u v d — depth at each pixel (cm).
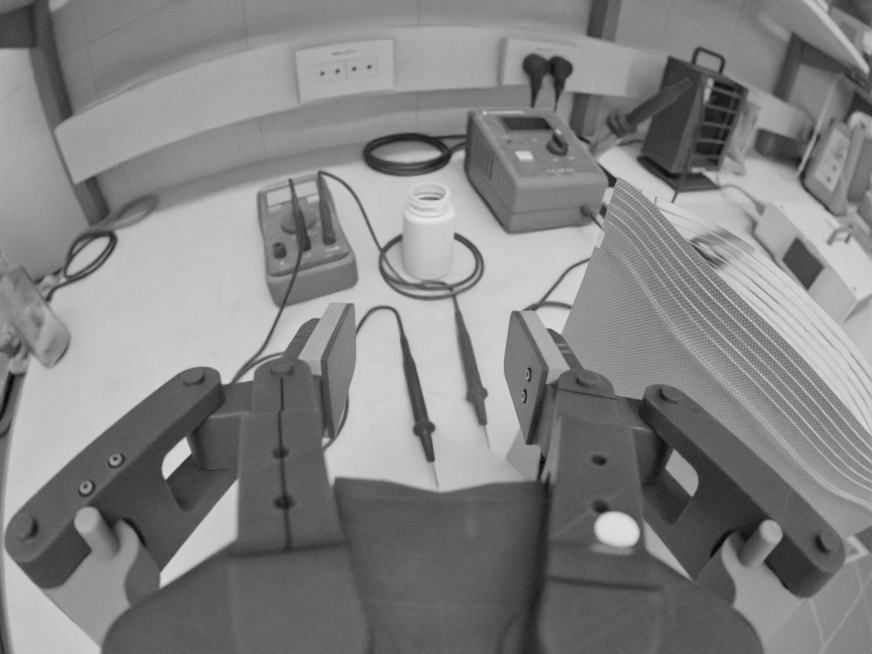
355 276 37.2
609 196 48.5
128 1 26.1
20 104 26.0
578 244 43.9
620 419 7.7
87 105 34.5
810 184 68.7
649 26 52.2
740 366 8.6
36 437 24.5
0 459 26.6
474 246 41.9
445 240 35.7
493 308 37.1
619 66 51.6
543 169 39.9
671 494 7.5
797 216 42.6
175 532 5.8
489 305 37.3
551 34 45.5
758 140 80.6
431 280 37.7
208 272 39.2
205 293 37.2
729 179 63.6
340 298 37.2
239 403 7.4
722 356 9.0
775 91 67.9
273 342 33.7
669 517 6.9
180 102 37.3
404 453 28.1
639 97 57.4
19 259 43.9
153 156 47.0
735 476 5.3
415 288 38.3
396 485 5.5
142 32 31.3
